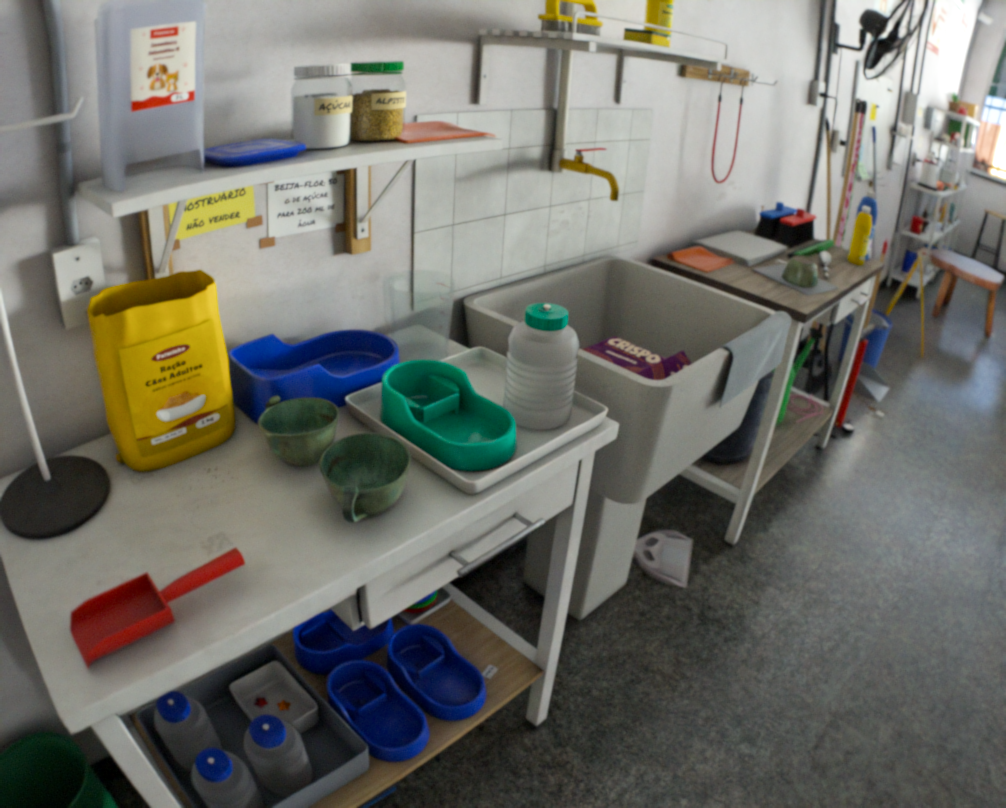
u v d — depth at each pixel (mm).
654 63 1612
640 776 1377
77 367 904
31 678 991
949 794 1238
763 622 1812
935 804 1219
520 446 1009
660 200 1888
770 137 2274
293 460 908
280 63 943
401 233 1279
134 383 821
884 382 3212
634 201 1787
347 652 1331
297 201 1084
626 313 1815
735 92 1968
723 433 1555
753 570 2008
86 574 703
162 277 907
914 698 1511
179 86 679
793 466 2525
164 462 901
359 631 1436
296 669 1329
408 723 1233
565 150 1467
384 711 1254
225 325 1083
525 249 1549
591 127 1536
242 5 844
